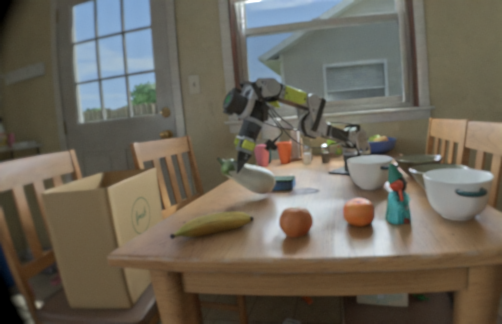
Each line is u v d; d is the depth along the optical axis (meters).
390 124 1.571
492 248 0.402
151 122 1.739
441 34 1.480
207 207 0.741
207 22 1.621
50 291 1.557
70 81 1.779
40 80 1.811
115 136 1.783
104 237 0.718
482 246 0.412
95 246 0.718
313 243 0.483
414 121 1.554
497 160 0.715
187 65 1.666
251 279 0.508
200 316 0.588
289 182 0.857
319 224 0.566
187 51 1.656
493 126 0.737
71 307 0.729
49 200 0.693
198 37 1.638
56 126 1.835
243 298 1.145
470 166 1.546
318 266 0.430
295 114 1.689
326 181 0.934
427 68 1.501
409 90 1.603
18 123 1.882
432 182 0.522
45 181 1.905
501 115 1.491
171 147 1.394
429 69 1.510
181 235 0.519
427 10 1.473
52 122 1.835
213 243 0.512
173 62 1.660
